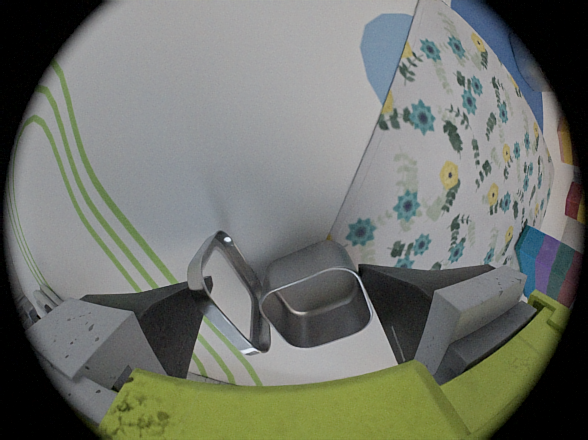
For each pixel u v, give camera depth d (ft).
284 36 0.297
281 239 0.433
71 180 0.331
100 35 0.206
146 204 0.382
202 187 0.384
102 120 0.303
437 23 0.270
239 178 0.386
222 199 0.396
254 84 0.329
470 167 0.407
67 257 0.398
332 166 0.393
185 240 0.416
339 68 0.328
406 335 0.179
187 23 0.259
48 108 0.234
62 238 0.376
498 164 0.410
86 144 0.312
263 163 0.381
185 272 0.442
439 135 0.377
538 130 0.372
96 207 0.367
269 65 0.318
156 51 0.272
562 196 0.522
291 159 0.382
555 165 0.441
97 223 0.380
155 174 0.364
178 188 0.379
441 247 0.475
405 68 0.323
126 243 0.405
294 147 0.375
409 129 0.370
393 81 0.335
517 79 0.310
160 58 0.281
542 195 0.476
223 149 0.365
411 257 0.473
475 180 0.420
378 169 0.395
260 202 0.404
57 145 0.288
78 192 0.346
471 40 0.278
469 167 0.407
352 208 0.417
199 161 0.367
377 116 0.365
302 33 0.297
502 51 0.276
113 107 0.298
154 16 0.231
